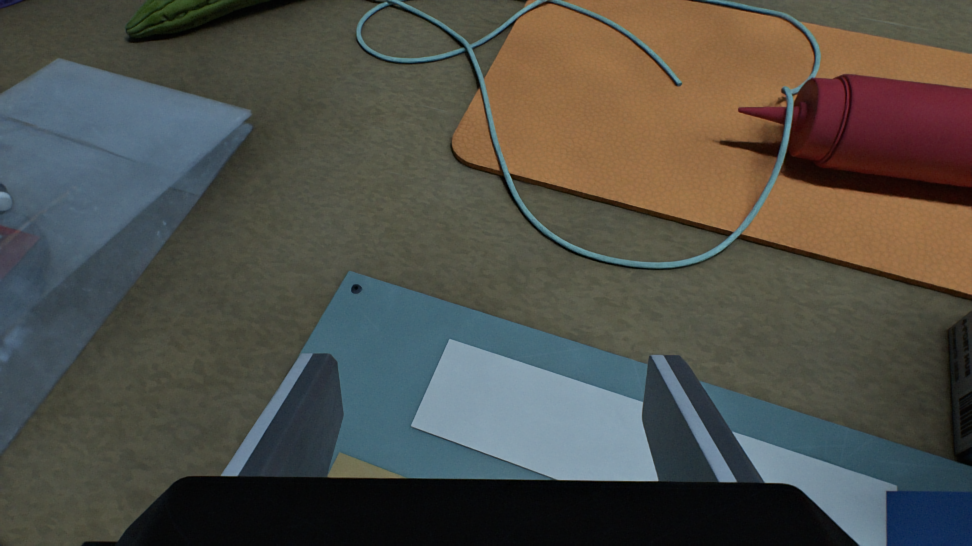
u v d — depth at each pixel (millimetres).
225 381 306
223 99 426
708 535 82
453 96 424
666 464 139
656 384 147
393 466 277
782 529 83
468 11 481
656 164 379
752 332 317
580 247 349
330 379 149
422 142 399
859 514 261
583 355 306
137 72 444
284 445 120
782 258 343
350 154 394
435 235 356
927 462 274
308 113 416
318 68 443
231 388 303
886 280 334
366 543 82
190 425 293
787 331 317
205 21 466
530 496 89
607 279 337
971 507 240
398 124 409
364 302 326
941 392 297
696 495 88
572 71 430
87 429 293
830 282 334
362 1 490
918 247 340
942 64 429
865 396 296
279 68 444
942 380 301
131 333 322
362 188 377
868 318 321
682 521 84
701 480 115
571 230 356
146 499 274
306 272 342
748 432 283
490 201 370
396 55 451
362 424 288
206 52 456
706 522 84
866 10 474
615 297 330
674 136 392
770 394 298
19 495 276
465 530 84
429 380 300
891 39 446
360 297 328
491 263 344
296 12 483
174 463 283
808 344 313
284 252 350
